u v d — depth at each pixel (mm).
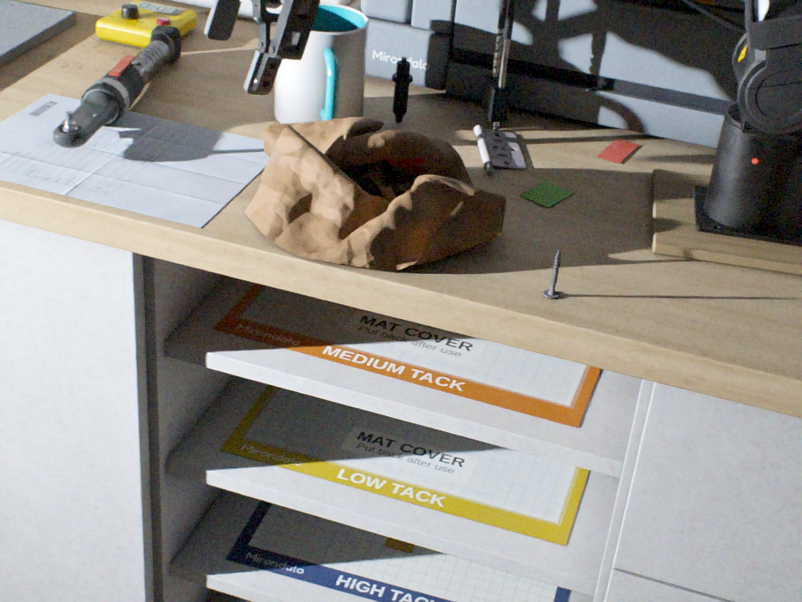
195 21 1304
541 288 917
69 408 1104
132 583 1191
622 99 1157
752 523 933
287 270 930
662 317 896
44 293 1047
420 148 985
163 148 1063
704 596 982
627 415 1036
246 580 1196
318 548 1241
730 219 997
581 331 875
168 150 1061
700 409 900
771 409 857
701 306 914
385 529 1095
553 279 900
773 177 973
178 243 950
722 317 903
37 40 1237
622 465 982
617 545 985
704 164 1132
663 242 976
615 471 987
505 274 930
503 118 1144
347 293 923
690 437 914
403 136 975
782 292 942
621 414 1036
